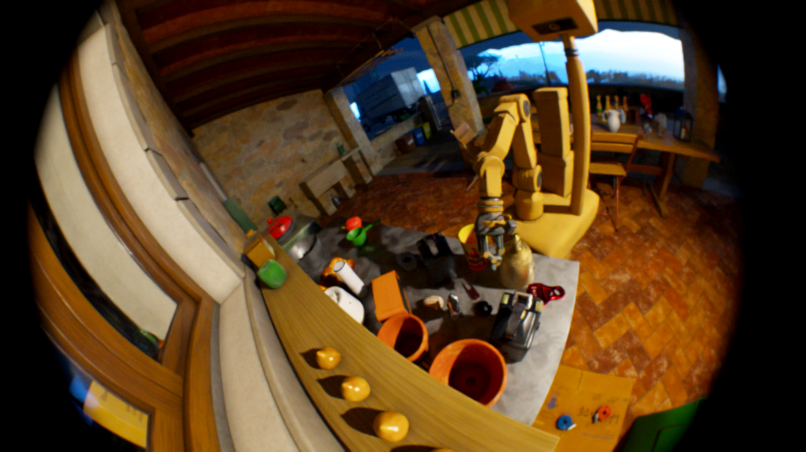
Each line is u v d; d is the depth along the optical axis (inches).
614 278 30.83
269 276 19.43
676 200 23.10
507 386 10.73
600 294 31.23
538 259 18.20
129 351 3.47
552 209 21.82
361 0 48.61
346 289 28.49
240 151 110.77
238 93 82.33
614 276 31.15
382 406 7.44
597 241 41.34
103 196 6.05
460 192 98.55
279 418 6.47
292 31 55.03
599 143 33.58
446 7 53.82
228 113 96.18
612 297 28.28
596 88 80.50
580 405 16.34
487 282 19.55
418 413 6.60
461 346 12.28
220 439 4.33
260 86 90.58
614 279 30.67
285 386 8.80
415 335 17.91
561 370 24.58
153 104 18.18
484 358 11.91
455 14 56.23
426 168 143.08
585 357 23.89
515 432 4.11
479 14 50.62
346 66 112.04
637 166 33.37
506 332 10.39
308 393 10.02
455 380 12.89
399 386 8.11
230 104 92.00
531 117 64.96
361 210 133.35
